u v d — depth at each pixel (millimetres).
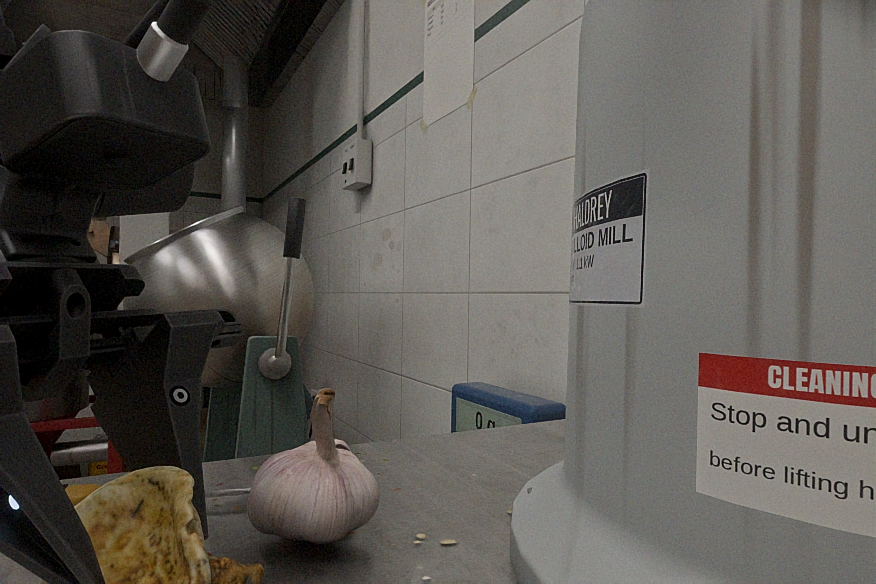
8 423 152
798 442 137
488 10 995
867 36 131
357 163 1466
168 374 199
